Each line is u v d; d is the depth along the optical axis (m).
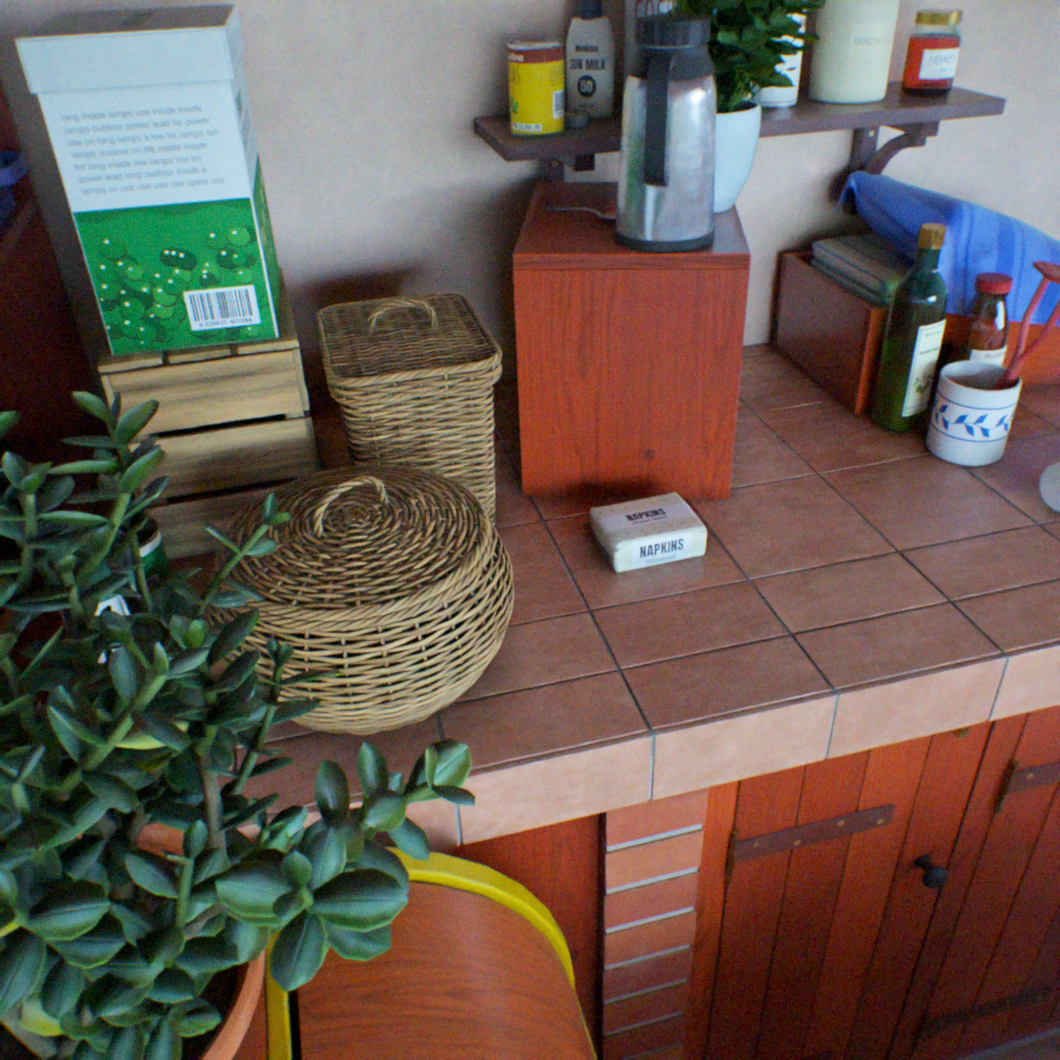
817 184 1.619
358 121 1.386
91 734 0.424
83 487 1.360
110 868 0.566
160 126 0.988
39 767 0.428
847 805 1.178
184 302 1.087
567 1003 0.910
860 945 1.366
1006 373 1.333
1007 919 1.437
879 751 1.137
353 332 1.203
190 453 1.161
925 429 1.461
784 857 1.202
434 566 0.904
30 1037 0.515
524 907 0.944
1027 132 1.669
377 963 0.791
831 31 1.374
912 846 1.264
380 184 1.440
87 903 0.403
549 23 1.383
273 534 0.952
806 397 1.564
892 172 1.643
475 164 1.460
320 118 1.371
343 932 0.416
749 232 1.634
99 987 0.443
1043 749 1.224
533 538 1.250
